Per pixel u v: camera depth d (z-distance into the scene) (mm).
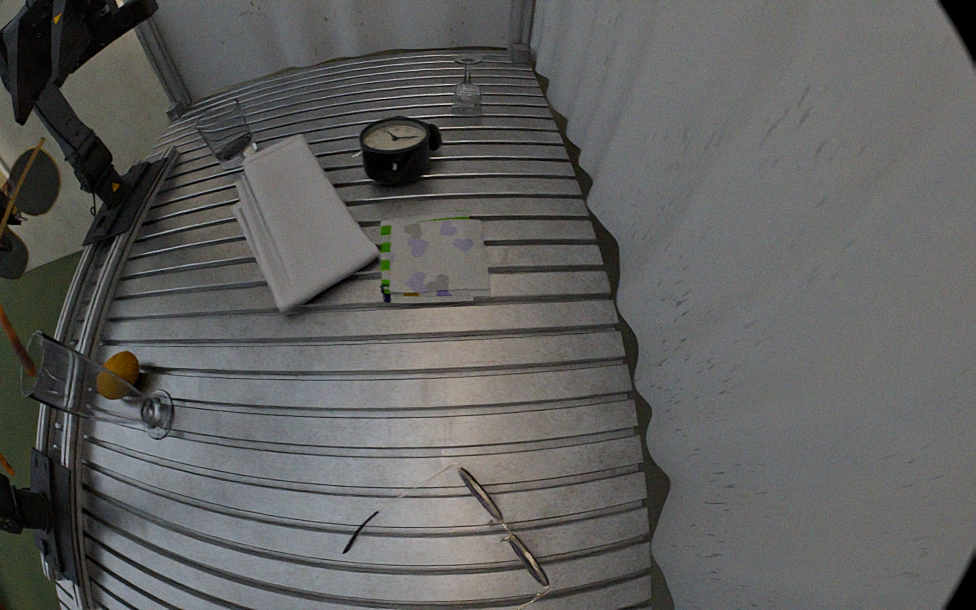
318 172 397
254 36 544
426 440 317
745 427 178
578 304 382
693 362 244
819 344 127
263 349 351
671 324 293
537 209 441
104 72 539
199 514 262
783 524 128
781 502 140
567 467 306
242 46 559
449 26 619
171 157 501
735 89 163
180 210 449
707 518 209
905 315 65
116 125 758
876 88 55
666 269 282
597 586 258
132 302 372
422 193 450
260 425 314
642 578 251
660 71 237
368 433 318
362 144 406
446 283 377
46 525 152
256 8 482
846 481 94
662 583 428
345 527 286
